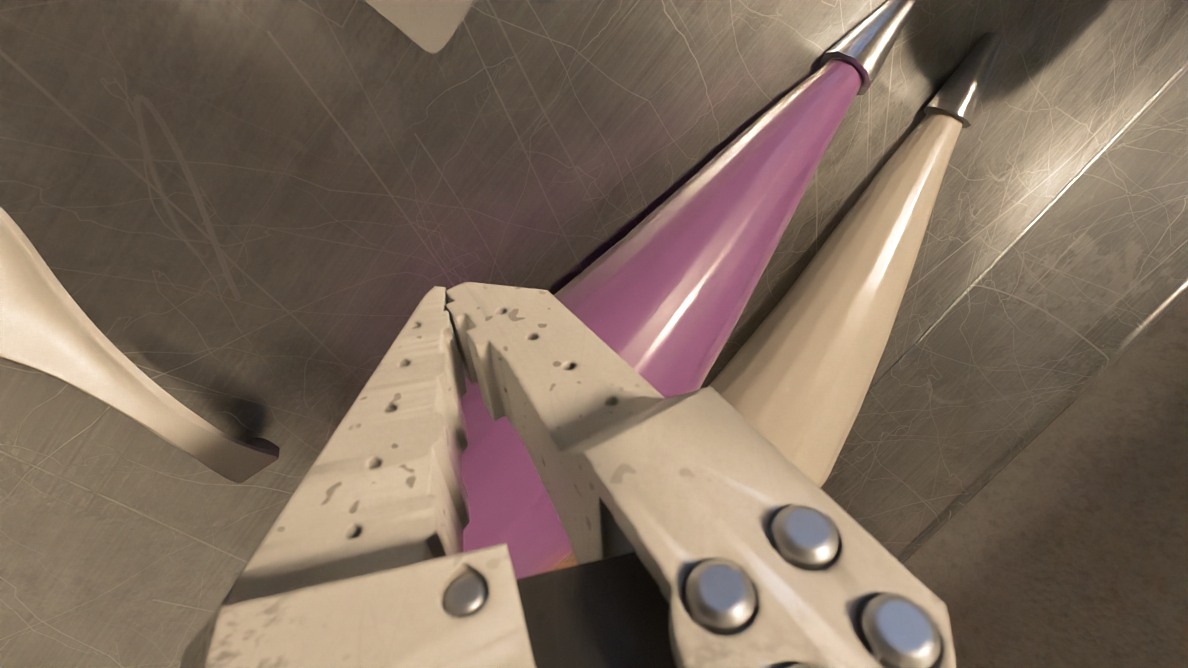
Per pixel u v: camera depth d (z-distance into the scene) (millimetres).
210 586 240
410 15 157
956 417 424
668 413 64
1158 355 387
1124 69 374
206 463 187
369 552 64
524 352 89
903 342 448
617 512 57
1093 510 381
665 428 62
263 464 201
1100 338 388
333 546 65
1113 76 372
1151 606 351
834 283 290
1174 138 400
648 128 218
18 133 133
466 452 198
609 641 53
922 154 284
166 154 149
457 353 104
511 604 52
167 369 180
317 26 149
